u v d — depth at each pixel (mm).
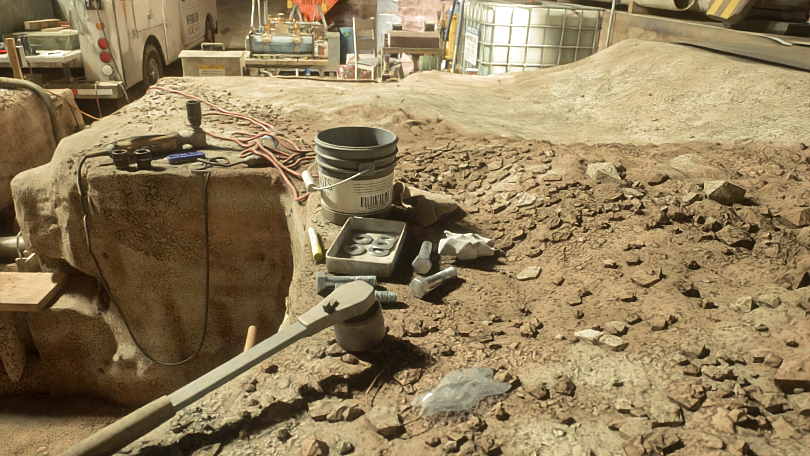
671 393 693
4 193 2897
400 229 1224
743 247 1009
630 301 906
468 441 679
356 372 799
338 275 1064
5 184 2907
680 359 744
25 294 2105
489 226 1289
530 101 3188
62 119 3505
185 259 2037
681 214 1131
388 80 4142
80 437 2060
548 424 689
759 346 740
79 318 2124
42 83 5355
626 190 1230
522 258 1133
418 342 862
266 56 5351
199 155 1961
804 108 2031
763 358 722
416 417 722
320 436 691
